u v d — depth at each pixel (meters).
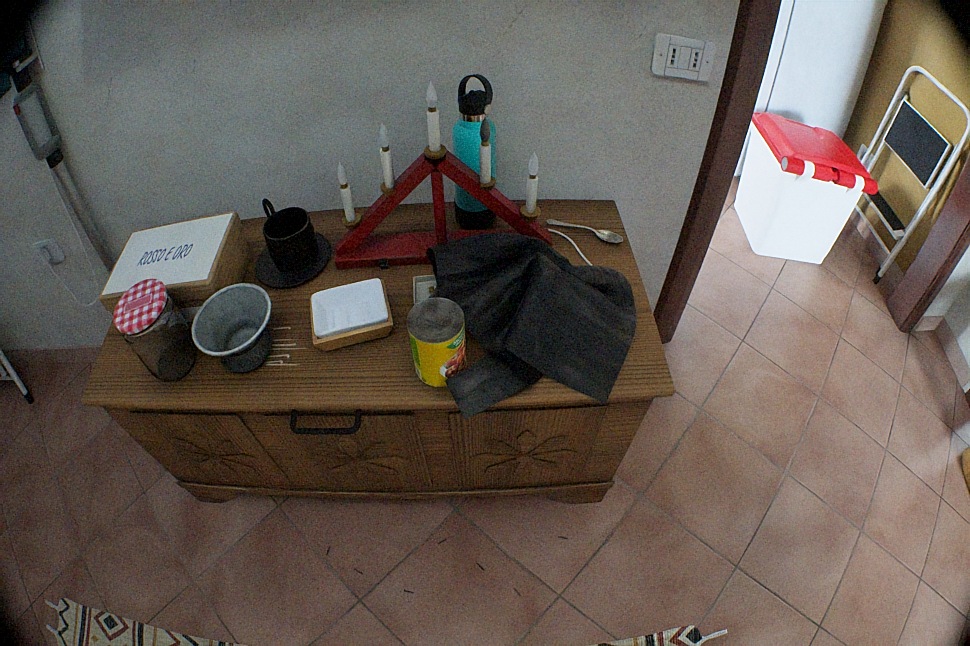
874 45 1.376
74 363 1.342
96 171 0.824
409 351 0.763
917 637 0.790
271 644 0.899
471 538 1.076
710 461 1.178
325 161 0.911
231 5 0.626
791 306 1.496
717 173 0.944
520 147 0.918
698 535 1.063
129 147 0.801
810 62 1.433
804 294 1.532
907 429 1.192
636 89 0.817
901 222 1.489
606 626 0.947
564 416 0.791
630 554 1.045
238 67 0.724
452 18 0.706
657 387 0.724
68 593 0.874
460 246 0.776
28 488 1.040
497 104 0.843
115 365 0.739
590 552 1.053
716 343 1.402
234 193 0.942
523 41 0.745
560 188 0.997
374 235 0.889
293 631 0.924
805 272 1.600
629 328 0.775
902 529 0.998
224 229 0.786
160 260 0.746
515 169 0.958
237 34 0.672
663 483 1.148
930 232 1.214
